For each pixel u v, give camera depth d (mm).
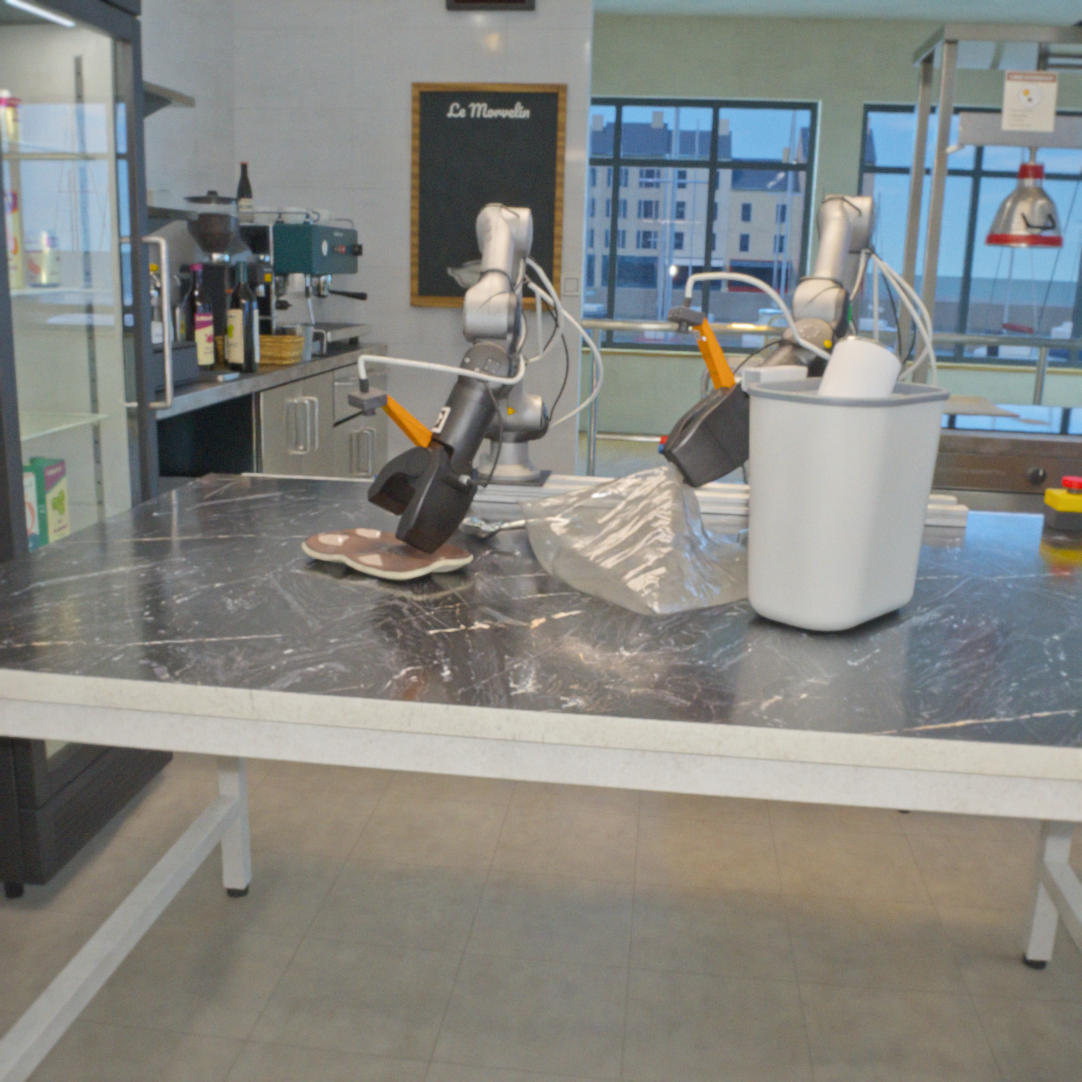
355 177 4460
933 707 1041
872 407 1162
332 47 4354
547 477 1929
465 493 1483
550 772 1029
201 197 3574
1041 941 2034
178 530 1633
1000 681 1113
